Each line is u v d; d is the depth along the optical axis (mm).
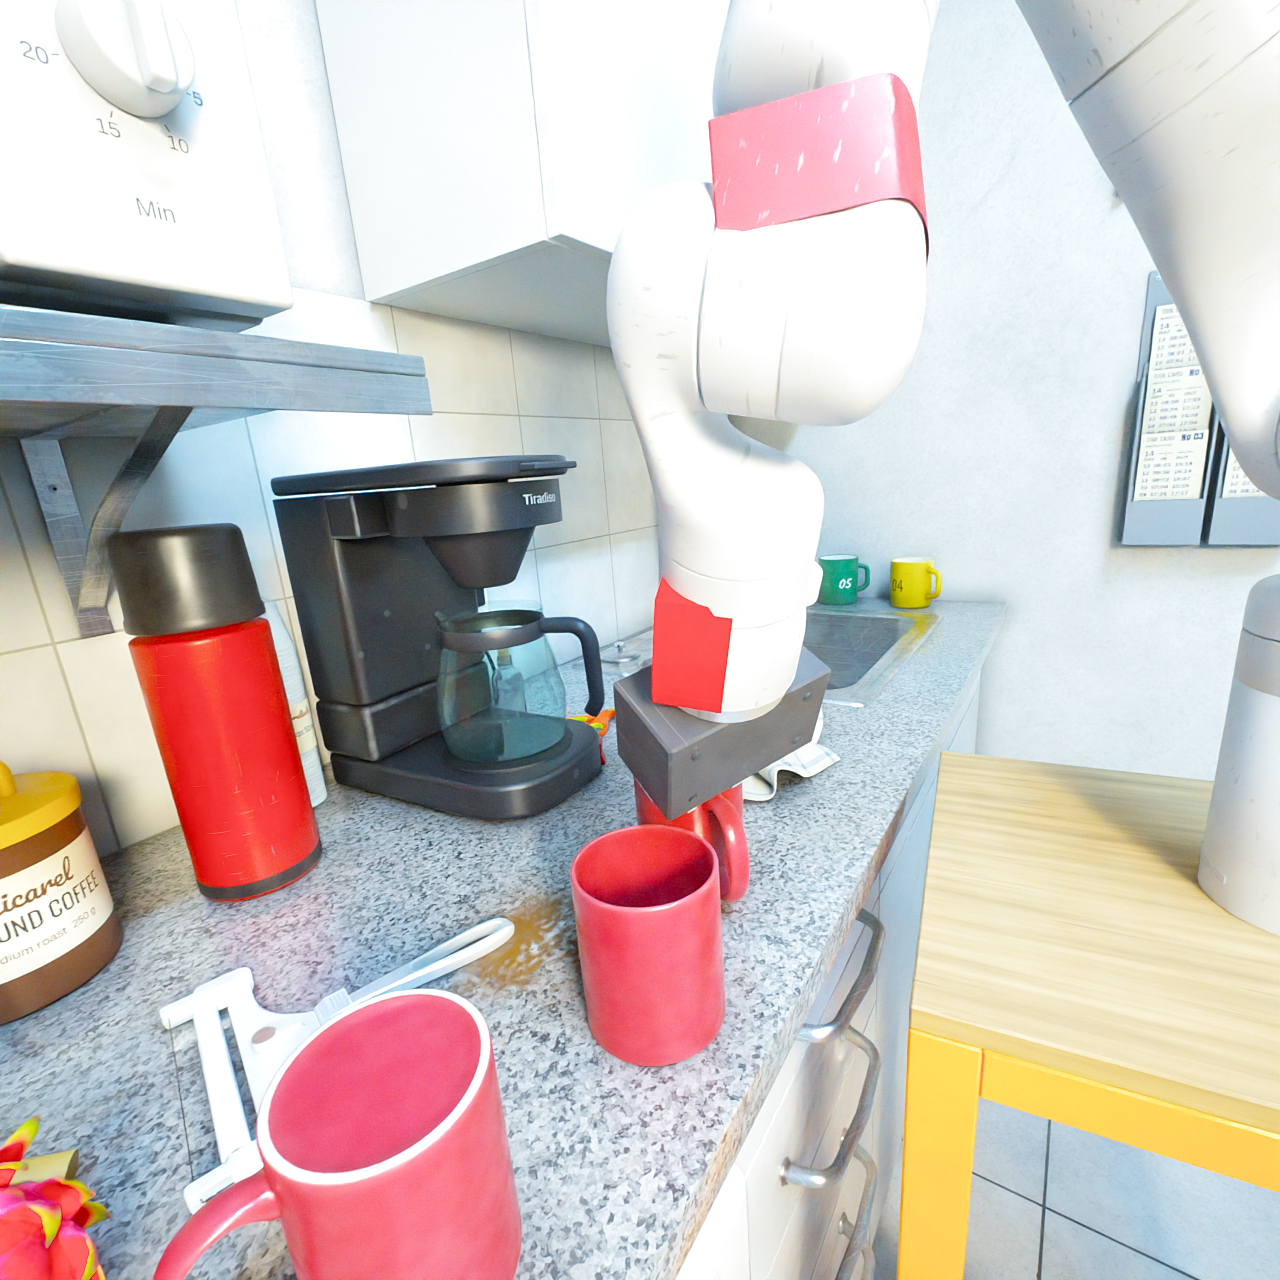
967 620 1190
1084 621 1247
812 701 366
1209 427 1059
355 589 619
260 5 646
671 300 201
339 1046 254
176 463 615
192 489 628
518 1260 261
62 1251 228
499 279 716
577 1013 381
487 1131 235
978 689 1358
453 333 863
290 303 321
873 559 1435
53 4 241
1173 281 333
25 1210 221
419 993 275
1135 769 1264
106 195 259
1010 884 439
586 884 376
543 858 541
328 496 582
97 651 578
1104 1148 1143
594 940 334
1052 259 1133
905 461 1347
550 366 1019
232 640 476
